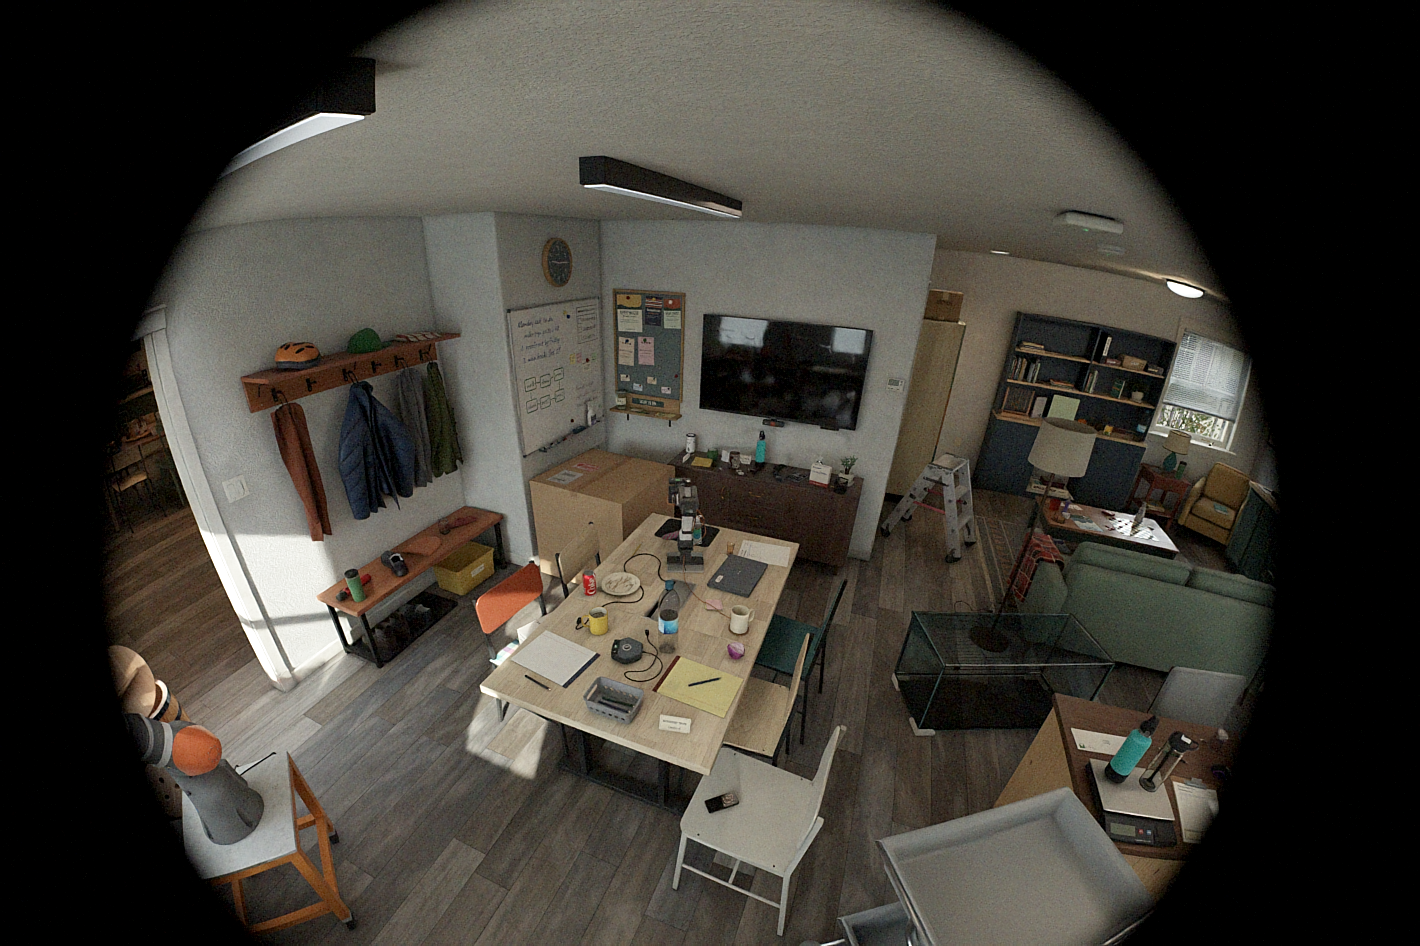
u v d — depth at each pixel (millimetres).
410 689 2866
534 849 2117
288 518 2622
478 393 3427
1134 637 2885
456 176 1400
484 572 3812
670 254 3735
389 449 3062
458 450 3527
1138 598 2778
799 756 2593
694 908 1936
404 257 2933
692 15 398
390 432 2942
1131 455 4922
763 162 1159
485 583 3805
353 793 2264
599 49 486
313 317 2500
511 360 3259
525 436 3544
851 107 659
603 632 2236
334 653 3054
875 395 3676
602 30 434
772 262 3515
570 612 2369
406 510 3416
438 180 1459
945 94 545
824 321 3573
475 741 2589
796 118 746
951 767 2535
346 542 3013
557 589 3774
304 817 1925
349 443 2697
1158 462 5138
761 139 915
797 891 2002
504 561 3956
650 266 3828
